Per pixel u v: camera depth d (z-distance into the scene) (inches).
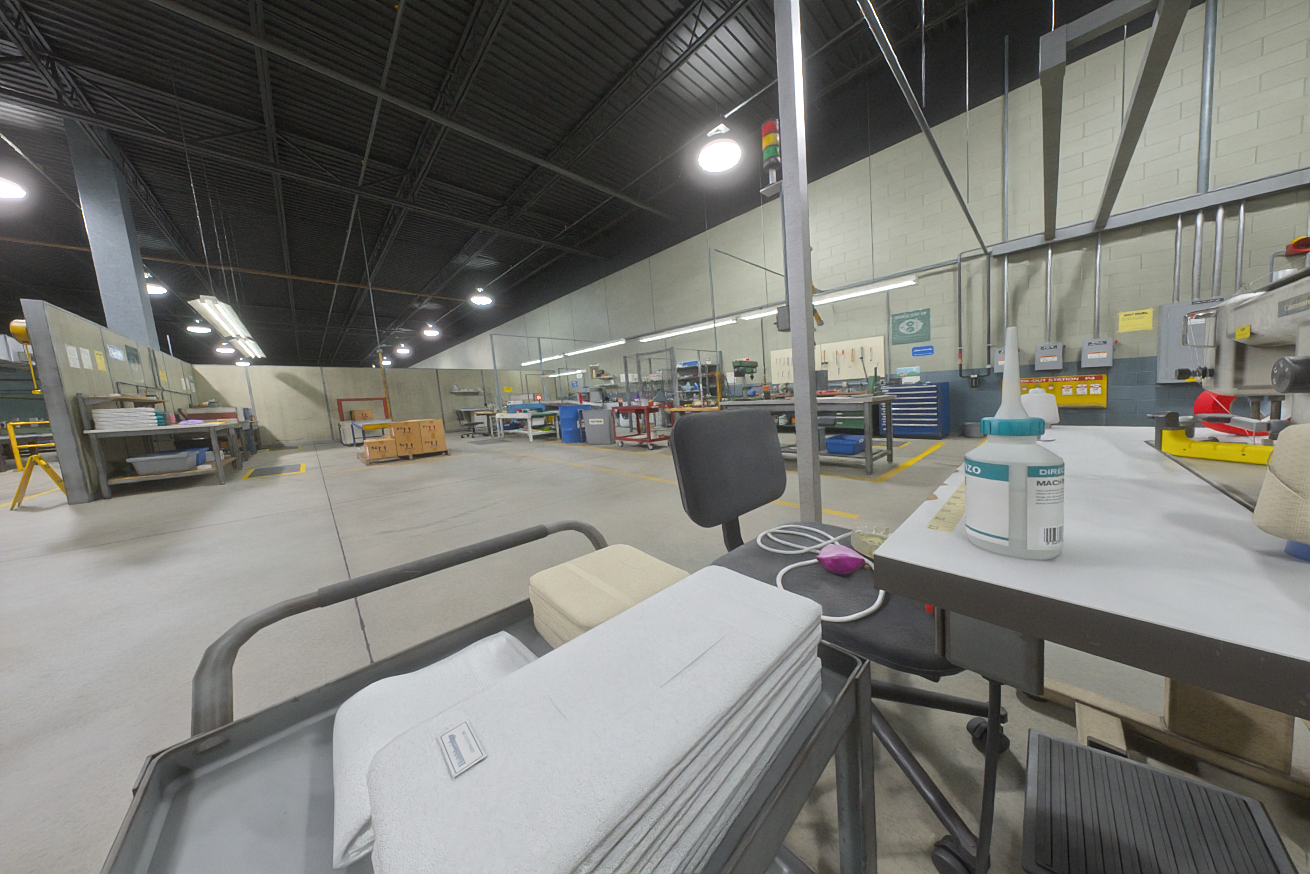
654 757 8.43
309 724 14.01
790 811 10.19
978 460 9.07
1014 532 8.62
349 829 9.71
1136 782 22.58
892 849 22.69
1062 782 23.29
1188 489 13.16
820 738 11.52
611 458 178.57
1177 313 142.96
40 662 44.61
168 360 243.21
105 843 25.05
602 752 8.54
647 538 74.78
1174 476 14.90
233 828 10.60
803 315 51.88
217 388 301.90
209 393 299.04
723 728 9.97
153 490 152.28
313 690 14.23
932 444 174.70
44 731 34.49
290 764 12.46
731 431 34.40
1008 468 8.54
